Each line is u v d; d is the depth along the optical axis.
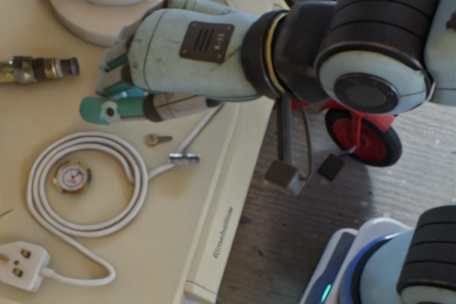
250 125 0.656
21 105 0.632
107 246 0.589
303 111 0.371
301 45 0.352
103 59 0.475
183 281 0.585
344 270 0.828
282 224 1.512
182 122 0.638
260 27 0.367
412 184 1.570
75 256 0.584
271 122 1.602
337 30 0.313
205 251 0.600
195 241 0.598
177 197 0.610
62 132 0.625
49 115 0.631
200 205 0.609
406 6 0.300
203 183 0.617
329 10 0.355
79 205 0.601
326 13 0.355
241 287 1.454
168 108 0.430
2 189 0.601
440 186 1.573
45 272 0.555
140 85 0.426
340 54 0.311
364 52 0.302
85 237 0.591
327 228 1.516
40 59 0.619
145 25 0.422
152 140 0.629
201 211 0.607
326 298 0.835
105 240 0.591
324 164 1.496
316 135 1.598
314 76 0.350
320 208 1.533
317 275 1.288
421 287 0.573
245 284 1.457
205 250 0.600
